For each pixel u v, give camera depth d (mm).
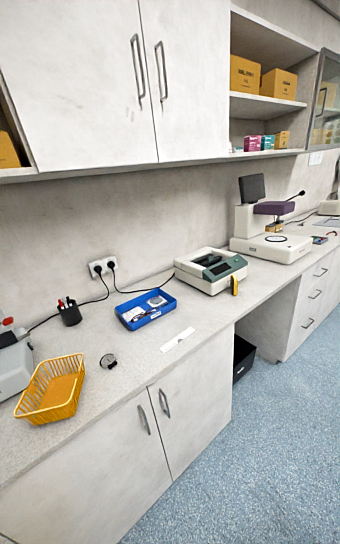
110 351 727
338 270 1605
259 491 975
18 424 531
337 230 1610
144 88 589
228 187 1435
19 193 771
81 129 561
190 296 993
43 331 882
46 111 507
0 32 426
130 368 649
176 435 849
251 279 1071
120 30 545
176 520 925
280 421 1229
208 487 1009
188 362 733
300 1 1303
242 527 883
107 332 824
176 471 958
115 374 635
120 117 609
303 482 984
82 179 881
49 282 929
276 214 1180
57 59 490
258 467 1053
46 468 501
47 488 523
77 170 601
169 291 1062
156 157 714
